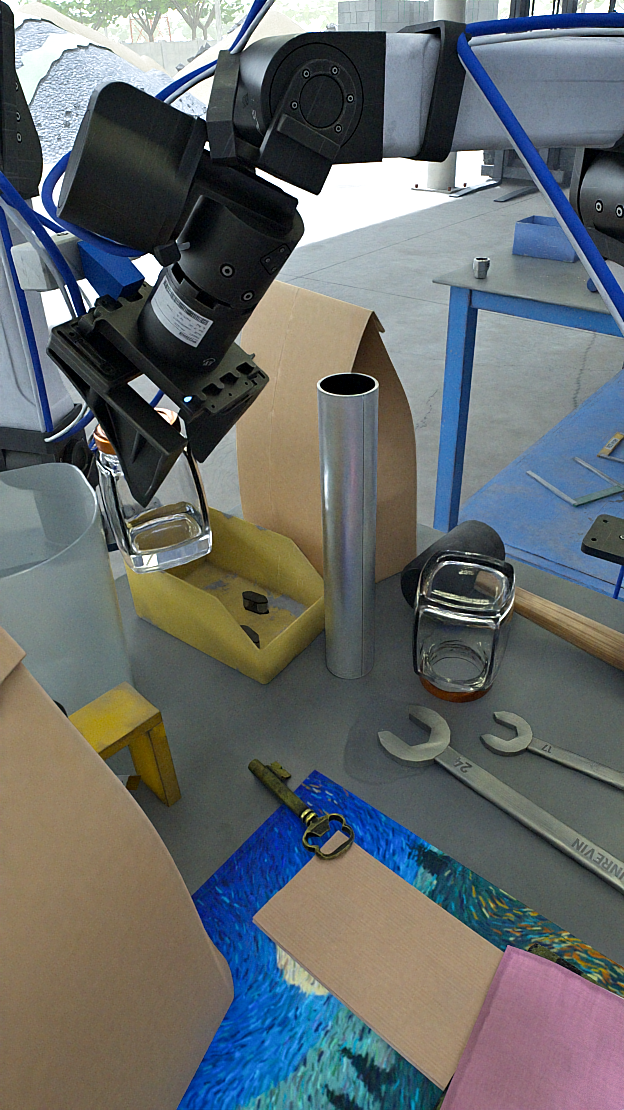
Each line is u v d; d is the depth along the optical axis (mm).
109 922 278
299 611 660
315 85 327
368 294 4372
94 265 430
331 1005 389
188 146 336
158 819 491
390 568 697
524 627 638
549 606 608
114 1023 287
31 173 553
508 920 424
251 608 663
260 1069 364
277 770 516
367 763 524
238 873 456
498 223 5966
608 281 330
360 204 6860
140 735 446
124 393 428
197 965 344
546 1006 371
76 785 273
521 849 463
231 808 497
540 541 1874
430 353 3518
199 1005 352
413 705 558
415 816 487
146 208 342
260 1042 375
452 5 6378
